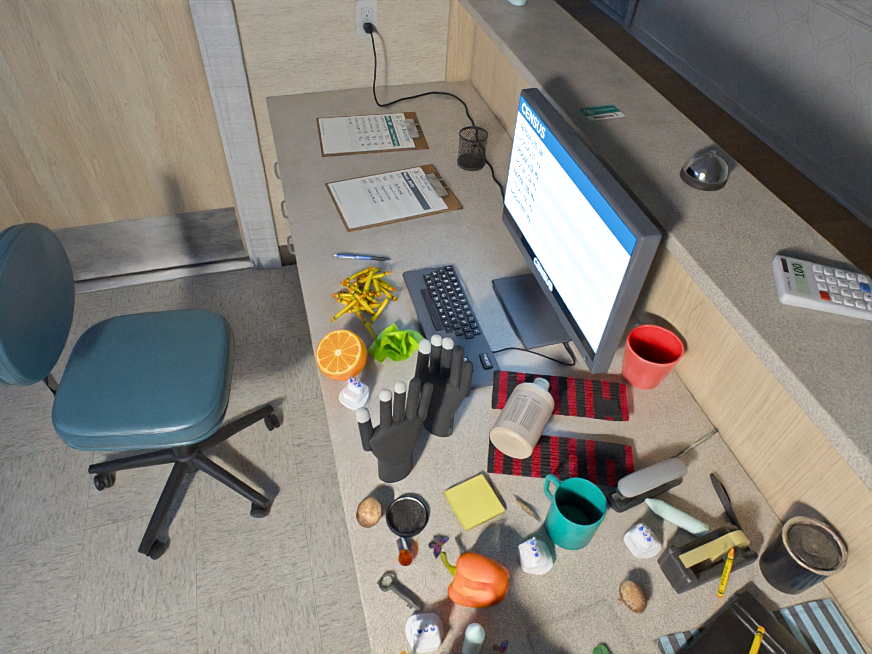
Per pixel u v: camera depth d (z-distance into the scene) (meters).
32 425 1.960
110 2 1.775
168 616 1.577
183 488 1.827
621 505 1.025
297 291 2.433
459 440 1.114
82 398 1.403
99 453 1.898
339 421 1.133
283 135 1.838
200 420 1.388
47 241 1.336
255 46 1.898
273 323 2.308
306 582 1.649
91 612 1.577
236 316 2.326
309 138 1.832
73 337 2.224
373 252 1.474
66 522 1.741
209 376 1.463
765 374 1.005
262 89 1.999
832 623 0.911
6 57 1.804
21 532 1.716
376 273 1.422
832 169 3.021
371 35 1.889
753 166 3.212
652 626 0.902
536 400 1.067
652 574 0.956
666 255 1.211
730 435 1.117
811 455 0.940
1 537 1.705
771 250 1.004
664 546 0.988
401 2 1.921
